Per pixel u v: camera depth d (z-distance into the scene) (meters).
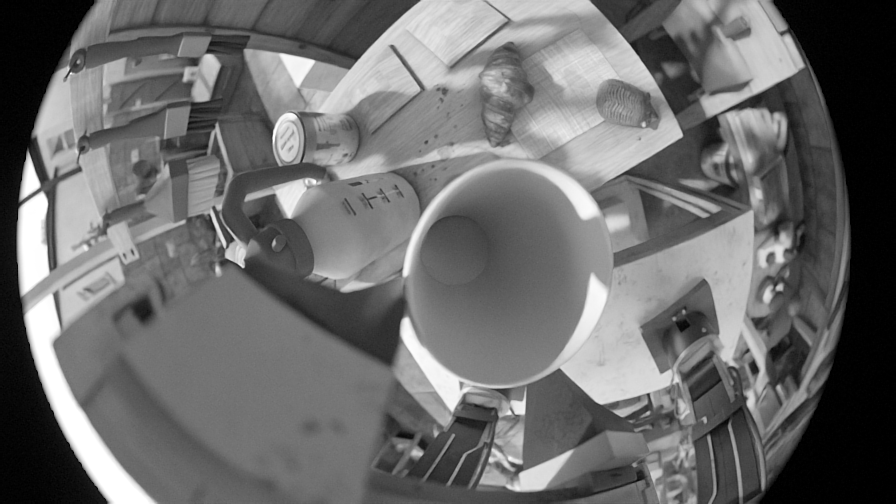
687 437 0.853
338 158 0.388
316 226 0.243
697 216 0.643
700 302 0.202
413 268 0.075
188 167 0.230
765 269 0.287
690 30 0.166
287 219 0.234
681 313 0.217
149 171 1.283
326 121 0.332
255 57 1.353
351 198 0.270
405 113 0.357
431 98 0.332
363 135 0.402
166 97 1.567
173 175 0.203
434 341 0.086
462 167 0.354
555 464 0.052
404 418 2.201
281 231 0.211
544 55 0.241
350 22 0.427
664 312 0.244
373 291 0.067
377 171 0.417
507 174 0.088
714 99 0.268
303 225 0.239
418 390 1.857
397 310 0.065
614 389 0.324
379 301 0.064
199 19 0.145
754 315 0.336
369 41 0.540
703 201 0.246
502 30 0.248
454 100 0.320
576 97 0.248
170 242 1.439
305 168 0.300
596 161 0.270
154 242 1.276
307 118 0.301
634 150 0.238
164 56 1.280
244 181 0.215
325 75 0.946
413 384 1.847
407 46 0.310
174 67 1.539
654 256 0.239
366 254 0.286
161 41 0.056
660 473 0.365
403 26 0.296
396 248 0.459
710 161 0.486
